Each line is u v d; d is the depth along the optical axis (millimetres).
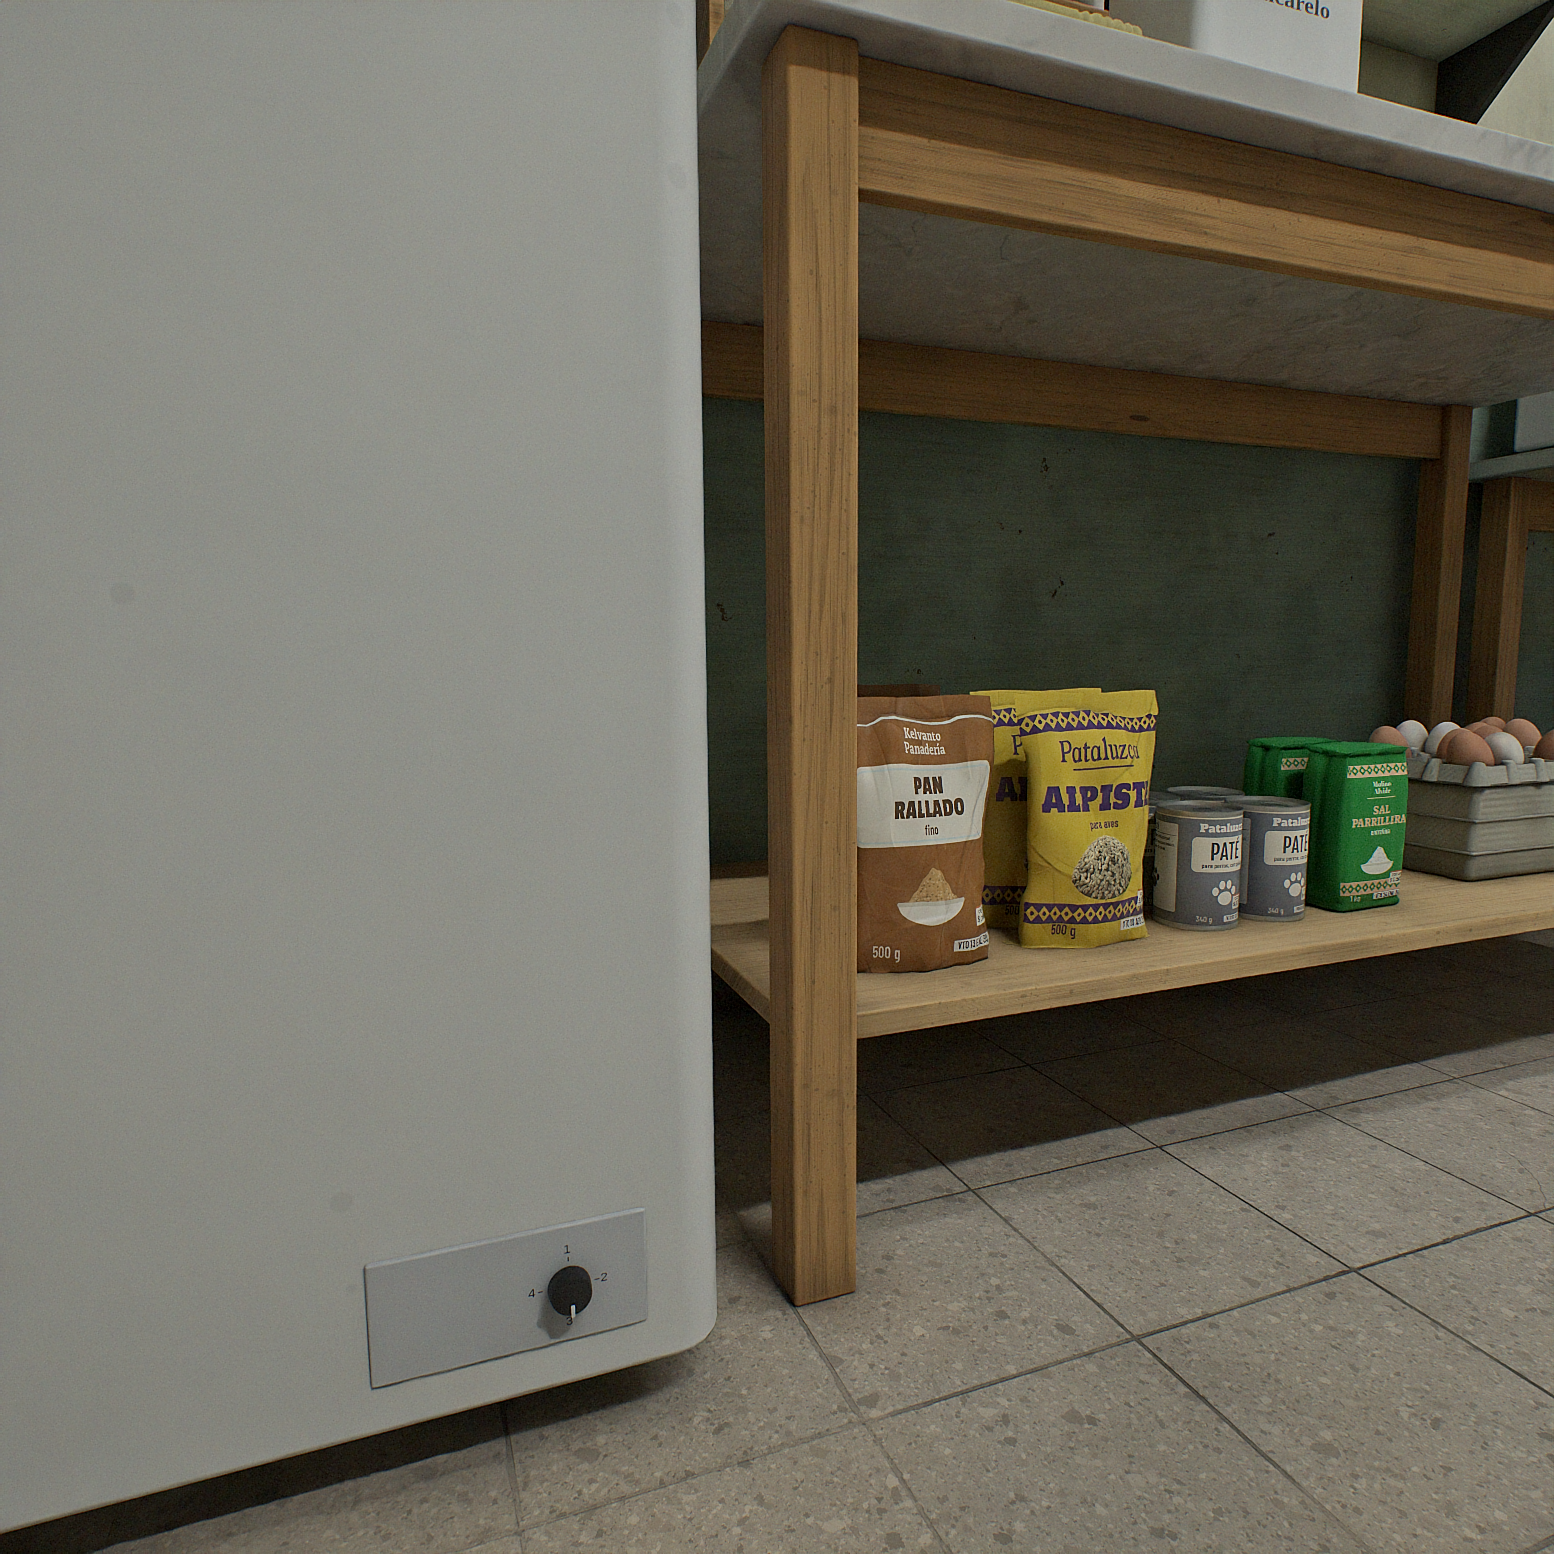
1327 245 781
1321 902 984
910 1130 955
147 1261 482
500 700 512
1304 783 995
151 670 455
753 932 919
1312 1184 852
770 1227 795
